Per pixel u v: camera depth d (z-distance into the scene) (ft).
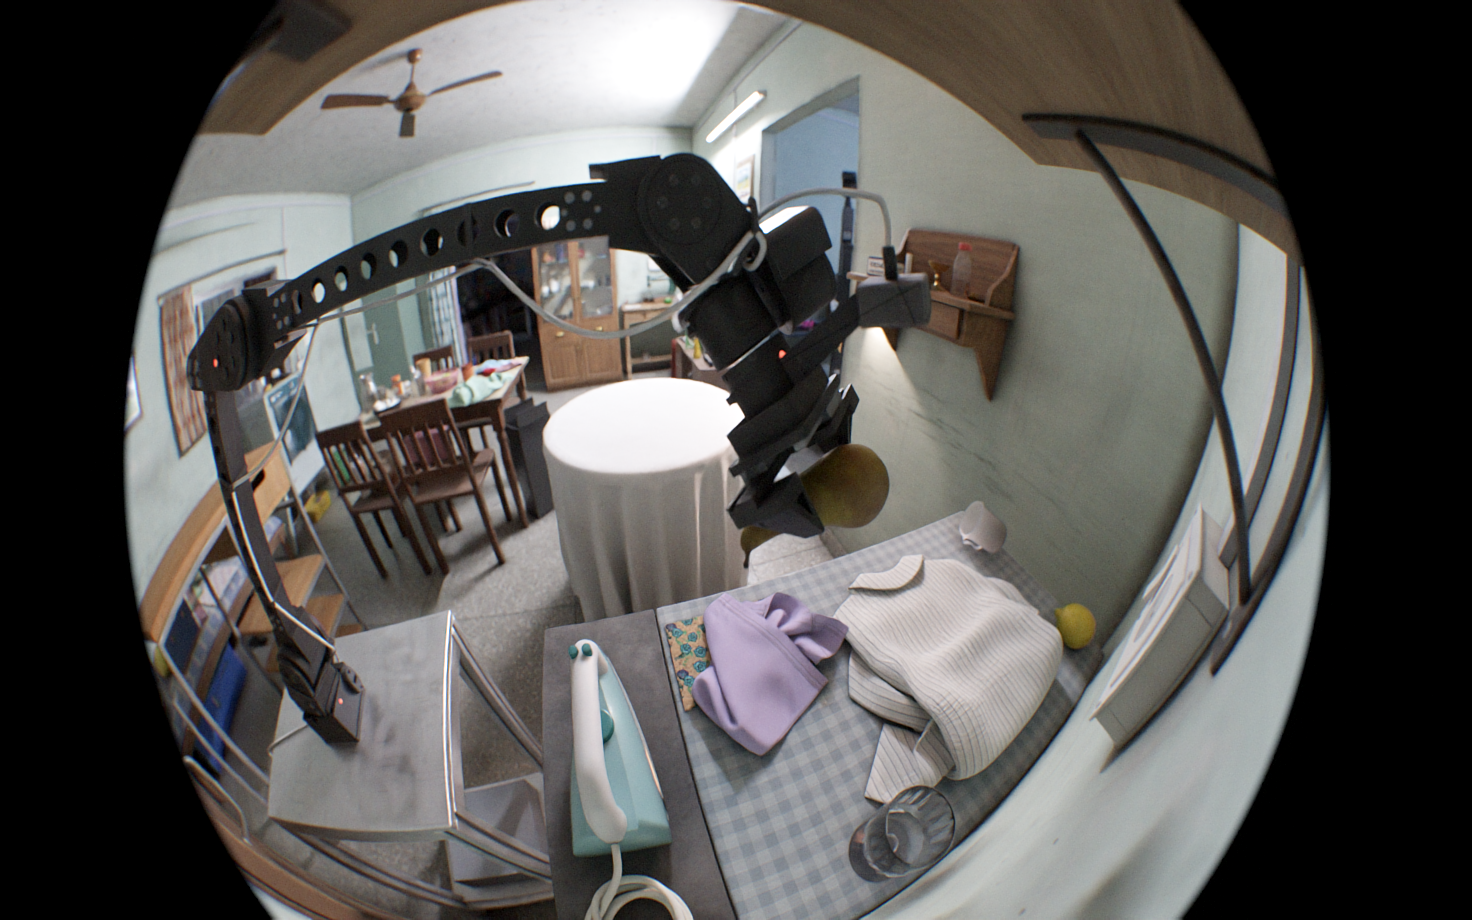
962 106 2.201
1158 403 1.252
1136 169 0.235
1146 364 1.310
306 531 5.129
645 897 0.771
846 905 0.746
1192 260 0.714
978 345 2.482
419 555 4.846
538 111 7.399
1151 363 1.266
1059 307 1.978
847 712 1.429
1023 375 2.459
